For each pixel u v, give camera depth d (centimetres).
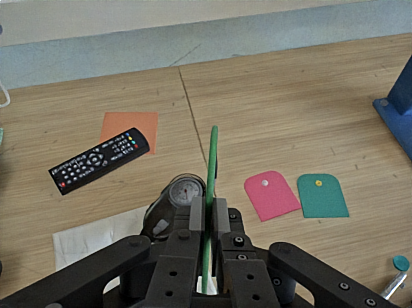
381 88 72.7
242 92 71.3
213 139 18.7
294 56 78.2
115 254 12.5
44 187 57.6
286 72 75.1
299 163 61.3
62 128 65.0
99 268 11.7
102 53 69.9
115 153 59.2
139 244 13.1
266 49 79.0
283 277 13.0
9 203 55.8
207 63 76.4
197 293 11.1
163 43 71.4
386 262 51.3
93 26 60.7
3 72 68.1
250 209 55.9
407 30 84.5
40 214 54.8
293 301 13.5
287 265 12.5
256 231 53.7
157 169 60.0
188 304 9.6
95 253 12.5
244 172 60.0
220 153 62.2
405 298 48.4
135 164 60.5
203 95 70.7
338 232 53.9
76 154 61.6
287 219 55.0
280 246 13.3
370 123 67.0
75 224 53.9
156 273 10.8
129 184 58.2
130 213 55.0
